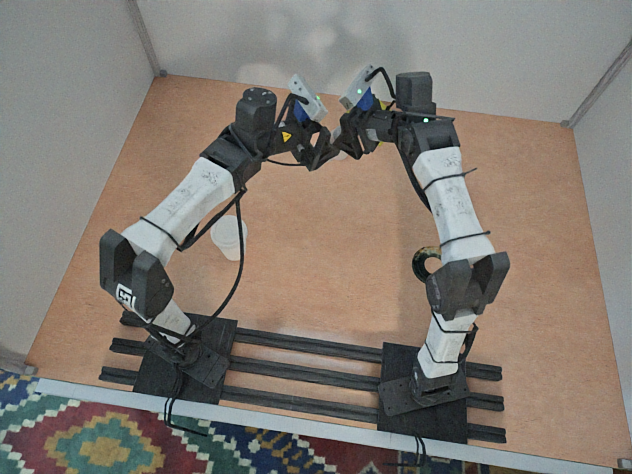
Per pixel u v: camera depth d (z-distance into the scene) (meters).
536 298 1.109
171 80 1.440
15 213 0.906
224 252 1.079
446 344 0.744
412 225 1.202
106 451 1.591
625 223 1.074
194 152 1.301
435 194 0.654
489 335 1.060
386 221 1.205
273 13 1.200
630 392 0.977
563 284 1.130
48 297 1.052
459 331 0.710
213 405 0.969
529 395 0.996
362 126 0.780
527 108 1.365
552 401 0.991
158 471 1.565
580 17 1.088
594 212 1.209
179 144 1.313
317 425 0.955
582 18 1.090
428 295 0.699
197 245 1.153
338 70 1.339
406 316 1.077
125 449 1.595
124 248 0.606
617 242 1.094
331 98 1.422
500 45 1.187
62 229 1.070
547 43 1.163
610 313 1.082
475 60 1.240
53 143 0.993
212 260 1.134
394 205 1.231
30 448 1.589
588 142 1.288
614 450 0.946
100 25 1.108
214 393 0.944
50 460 1.572
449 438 0.915
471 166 1.305
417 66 1.285
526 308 1.096
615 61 1.177
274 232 1.179
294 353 1.026
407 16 1.151
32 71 0.898
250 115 0.674
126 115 1.299
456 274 0.597
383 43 1.233
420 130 0.667
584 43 1.148
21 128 0.890
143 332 1.039
